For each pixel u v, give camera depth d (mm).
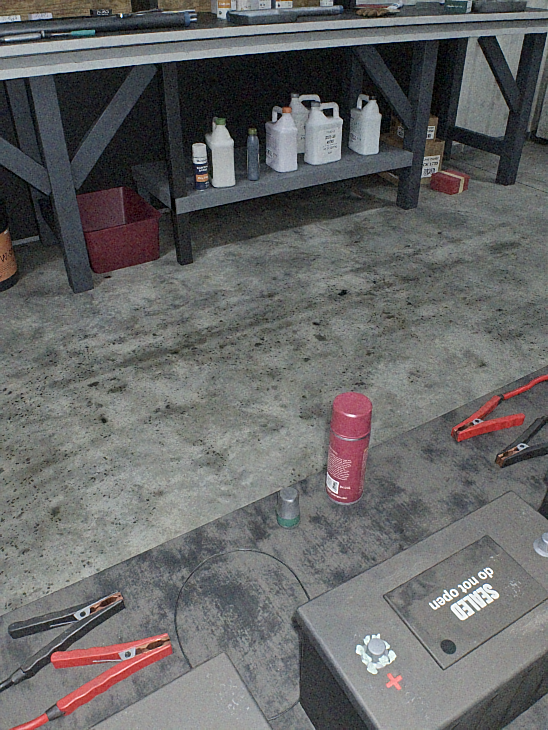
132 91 2290
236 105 3232
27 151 2710
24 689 752
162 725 519
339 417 909
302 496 1026
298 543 945
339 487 989
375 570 652
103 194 3029
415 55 2944
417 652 574
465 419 1190
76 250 2475
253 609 850
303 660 666
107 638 812
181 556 925
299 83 3361
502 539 685
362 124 3044
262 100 3297
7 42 1980
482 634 582
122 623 831
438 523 976
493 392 1261
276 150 2840
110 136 2334
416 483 1049
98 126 2291
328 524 976
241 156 3117
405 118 3063
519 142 3585
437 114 4016
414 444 1131
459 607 607
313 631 595
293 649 800
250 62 3147
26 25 2051
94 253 2656
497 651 574
